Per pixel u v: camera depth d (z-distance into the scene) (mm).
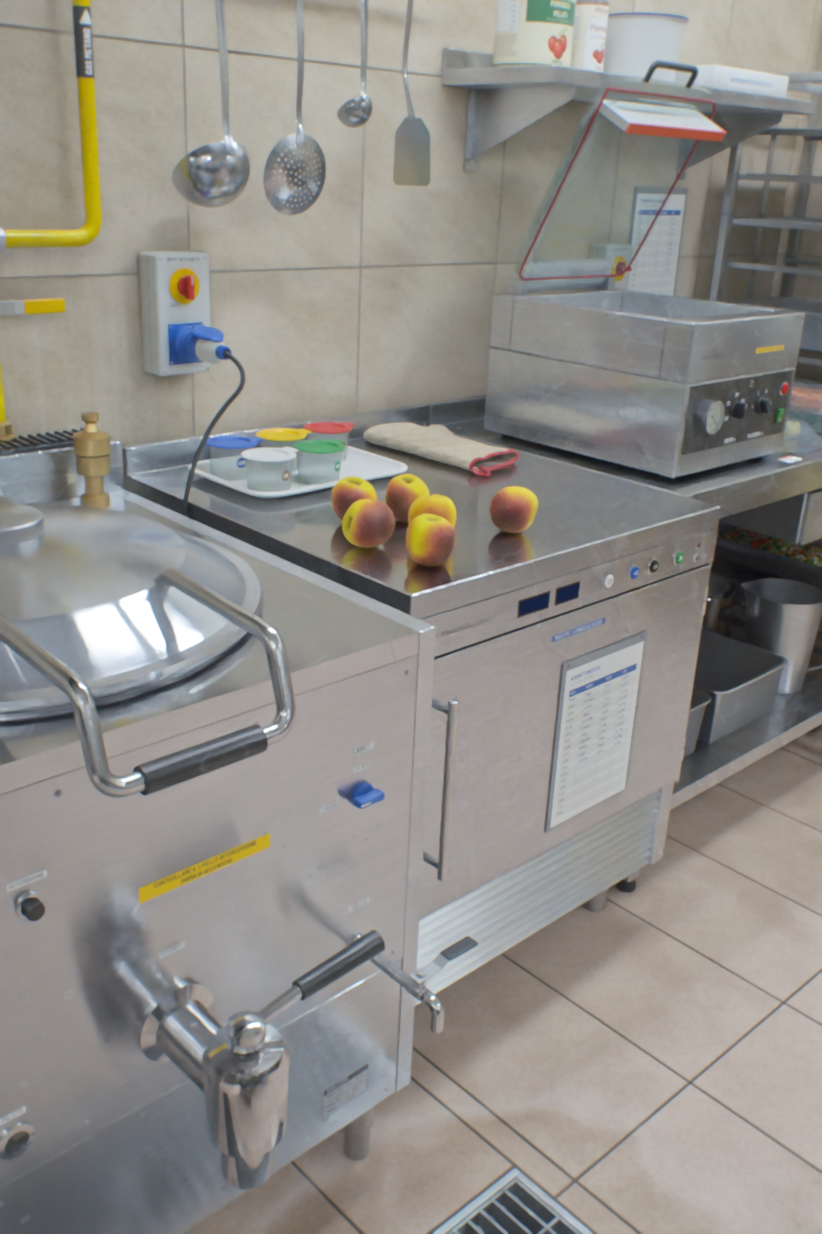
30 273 1851
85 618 1236
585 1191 1716
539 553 1721
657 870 2520
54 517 1474
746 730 2740
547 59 2193
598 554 1799
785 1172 1764
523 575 1683
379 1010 1594
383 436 2301
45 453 1836
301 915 1418
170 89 1920
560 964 2206
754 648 2841
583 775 1963
